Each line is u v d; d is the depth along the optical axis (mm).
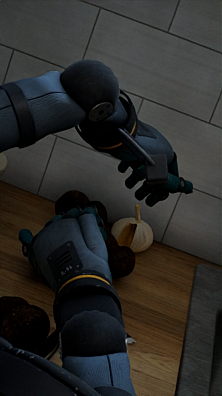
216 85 1110
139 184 1172
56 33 1122
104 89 766
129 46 1112
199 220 1175
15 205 1145
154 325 966
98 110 774
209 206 1166
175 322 990
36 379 286
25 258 1010
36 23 1122
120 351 695
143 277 1074
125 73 1124
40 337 800
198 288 1090
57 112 754
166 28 1096
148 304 1009
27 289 942
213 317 1031
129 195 1179
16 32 1130
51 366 295
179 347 937
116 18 1103
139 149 763
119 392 641
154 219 1185
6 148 754
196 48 1099
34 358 299
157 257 1147
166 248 1187
